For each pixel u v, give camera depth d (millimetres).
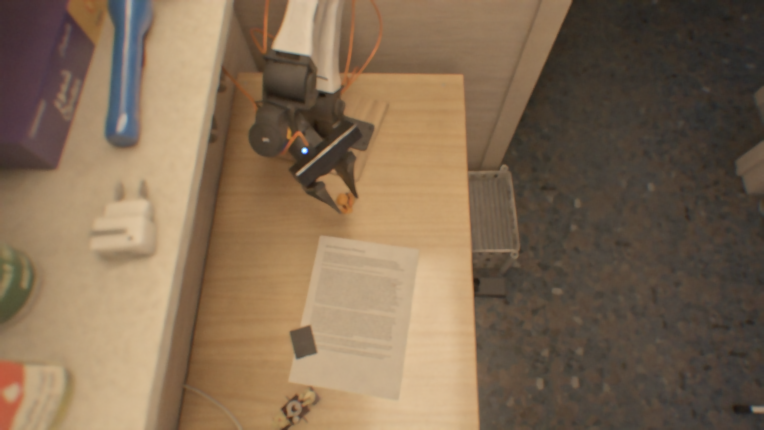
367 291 951
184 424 867
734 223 1904
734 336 1743
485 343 1749
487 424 1648
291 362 904
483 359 1728
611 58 2213
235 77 1148
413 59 1272
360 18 1143
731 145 2034
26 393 291
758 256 1852
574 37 2261
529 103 2129
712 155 2018
